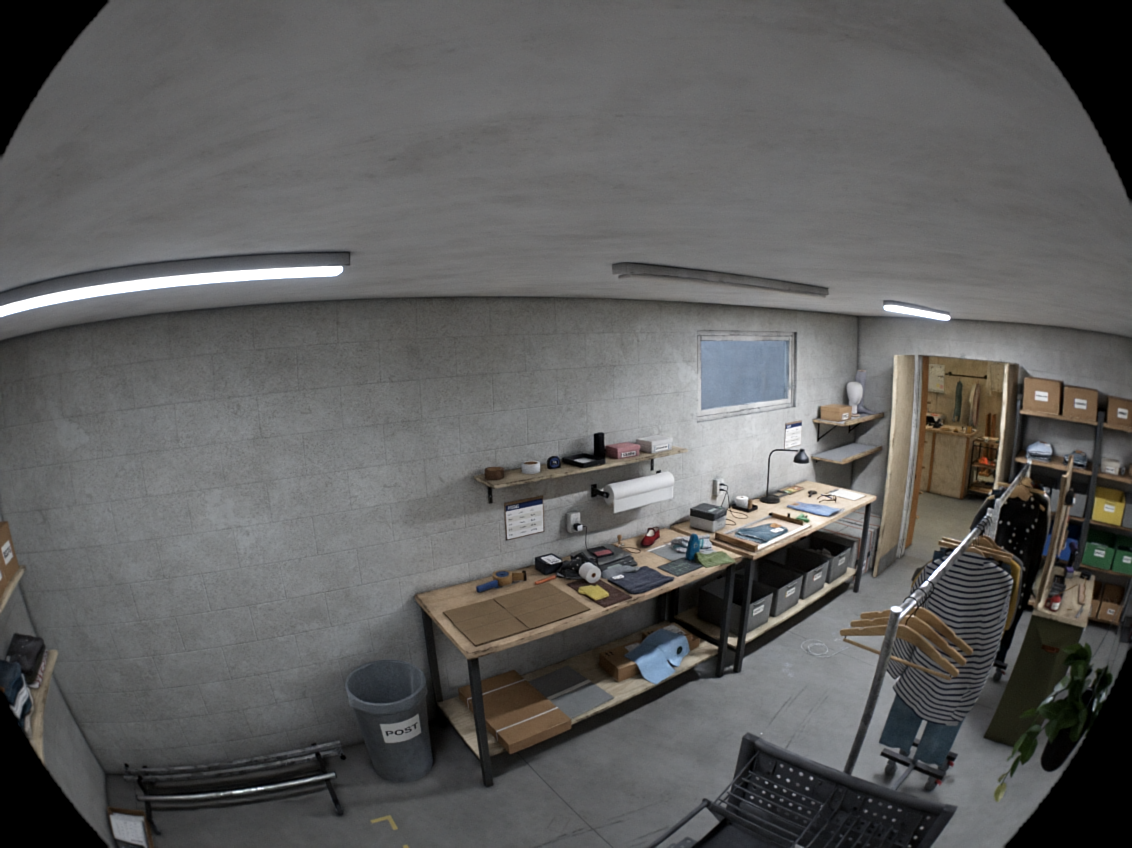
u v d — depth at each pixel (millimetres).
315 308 2383
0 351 1464
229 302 1978
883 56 281
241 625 2316
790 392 4509
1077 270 845
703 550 3314
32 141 221
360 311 2505
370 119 440
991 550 1653
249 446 2286
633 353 3441
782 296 2881
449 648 2977
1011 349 3658
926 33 227
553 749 2741
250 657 2347
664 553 3320
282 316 2302
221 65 276
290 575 2447
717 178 676
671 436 3709
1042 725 1876
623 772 2525
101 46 167
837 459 4572
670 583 2898
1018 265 1004
